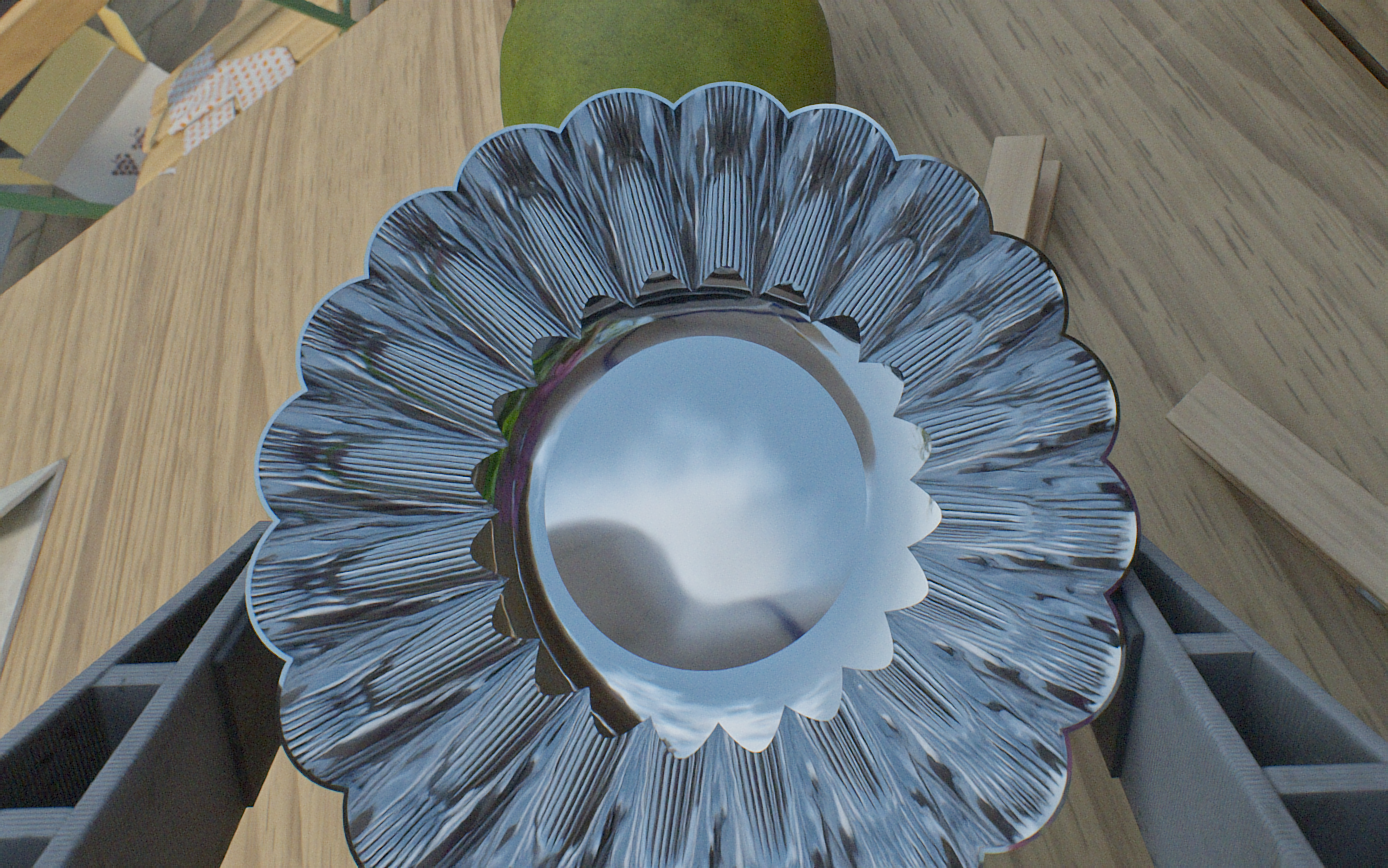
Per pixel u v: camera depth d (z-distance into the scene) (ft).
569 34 0.608
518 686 0.349
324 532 0.318
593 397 0.393
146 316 1.147
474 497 0.372
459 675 0.339
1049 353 0.326
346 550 0.327
